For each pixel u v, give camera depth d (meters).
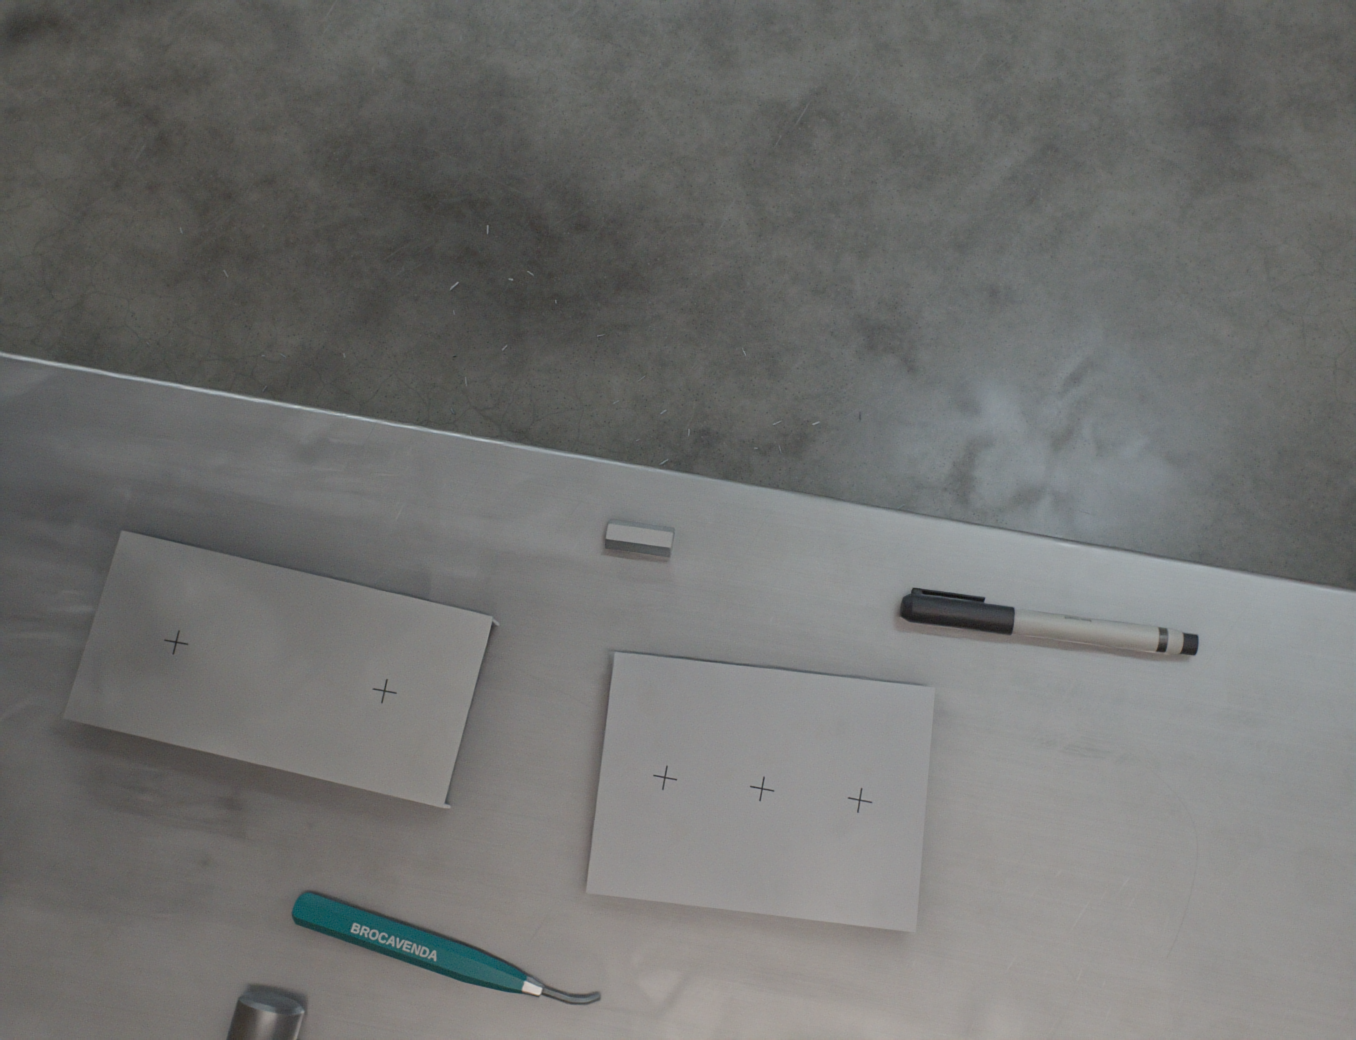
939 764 0.784
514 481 0.814
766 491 0.810
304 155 1.810
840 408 1.743
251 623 0.780
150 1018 0.772
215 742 0.771
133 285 1.787
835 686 0.773
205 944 0.777
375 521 0.812
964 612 0.783
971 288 1.764
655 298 1.771
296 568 0.809
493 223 1.790
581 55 1.823
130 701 0.775
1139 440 1.729
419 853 0.782
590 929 0.774
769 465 1.734
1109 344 1.749
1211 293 1.756
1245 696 0.787
